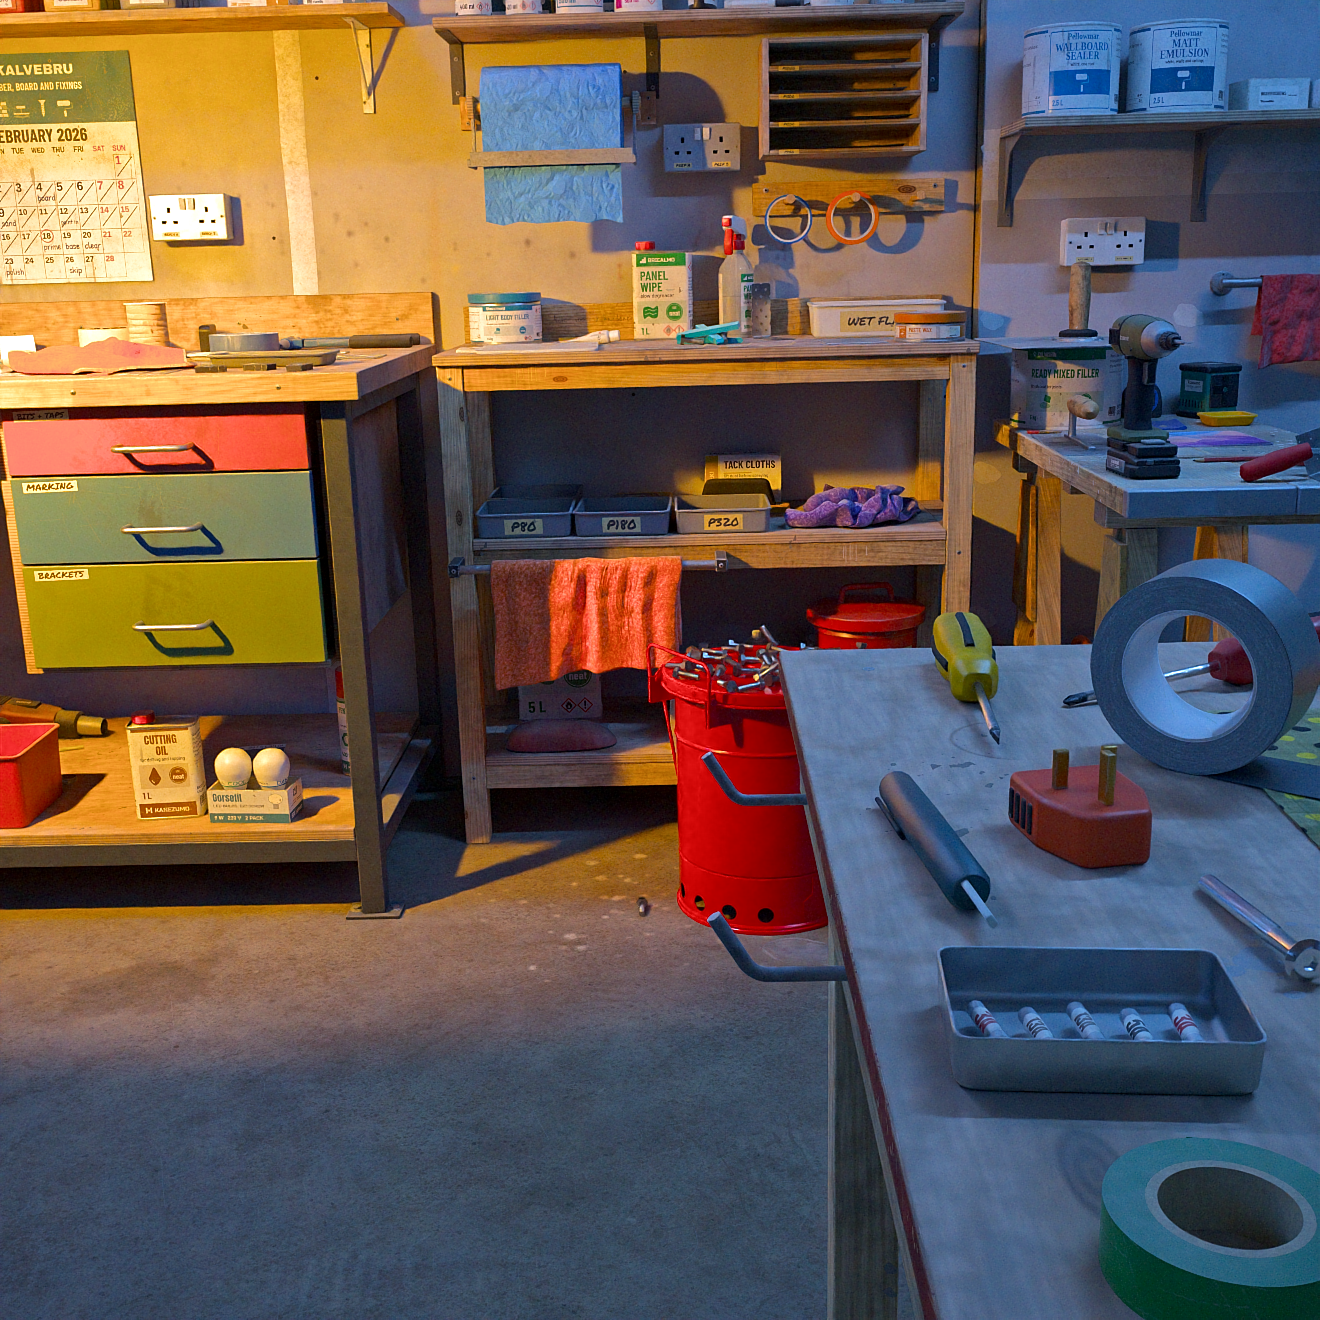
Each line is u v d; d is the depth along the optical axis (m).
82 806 2.638
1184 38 2.583
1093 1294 0.382
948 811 0.712
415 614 3.053
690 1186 1.782
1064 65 2.600
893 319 2.798
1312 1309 0.357
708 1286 1.608
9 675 3.181
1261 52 2.760
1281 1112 0.459
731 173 2.902
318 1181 1.811
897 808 0.682
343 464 2.345
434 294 2.968
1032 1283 0.386
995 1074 0.470
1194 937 0.576
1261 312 2.807
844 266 2.944
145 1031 2.179
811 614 2.826
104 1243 1.706
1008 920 0.595
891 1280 1.046
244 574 2.379
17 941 2.484
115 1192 1.800
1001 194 2.826
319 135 2.895
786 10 2.650
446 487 2.676
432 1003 2.239
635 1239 1.689
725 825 2.407
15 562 2.397
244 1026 2.186
